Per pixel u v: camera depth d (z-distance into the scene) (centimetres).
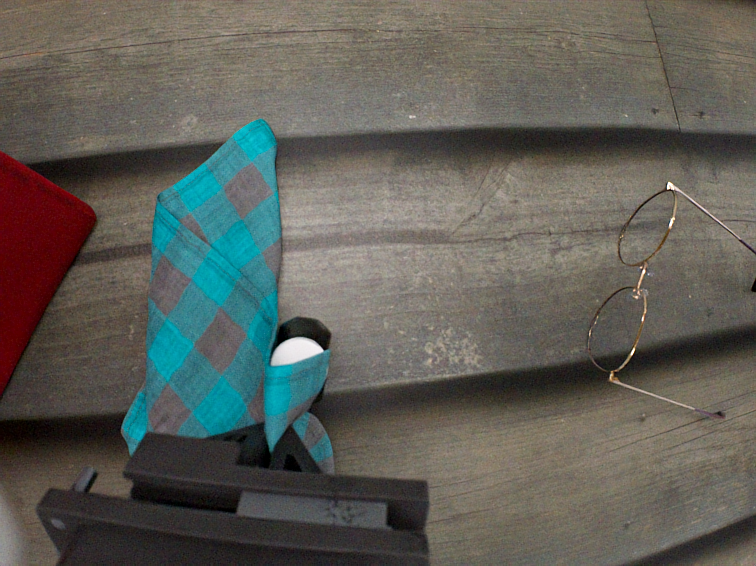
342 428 27.0
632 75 32.5
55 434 24.5
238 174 26.8
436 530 27.0
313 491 12.1
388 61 29.8
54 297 25.4
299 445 16.9
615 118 31.8
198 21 28.3
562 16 32.2
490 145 30.2
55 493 10.9
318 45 29.3
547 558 27.8
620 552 28.5
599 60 32.2
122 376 25.5
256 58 28.6
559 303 29.7
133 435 24.5
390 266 28.4
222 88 28.1
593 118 31.6
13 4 26.6
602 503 28.7
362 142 29.0
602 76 32.1
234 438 16.0
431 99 29.9
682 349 30.7
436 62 30.3
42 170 26.0
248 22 28.8
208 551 10.5
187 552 10.4
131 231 26.4
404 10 30.4
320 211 28.1
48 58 26.7
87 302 25.6
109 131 26.8
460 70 30.5
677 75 33.2
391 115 29.4
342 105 29.0
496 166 30.1
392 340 27.9
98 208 26.3
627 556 28.6
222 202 27.0
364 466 26.9
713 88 33.7
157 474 12.0
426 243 28.8
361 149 28.9
